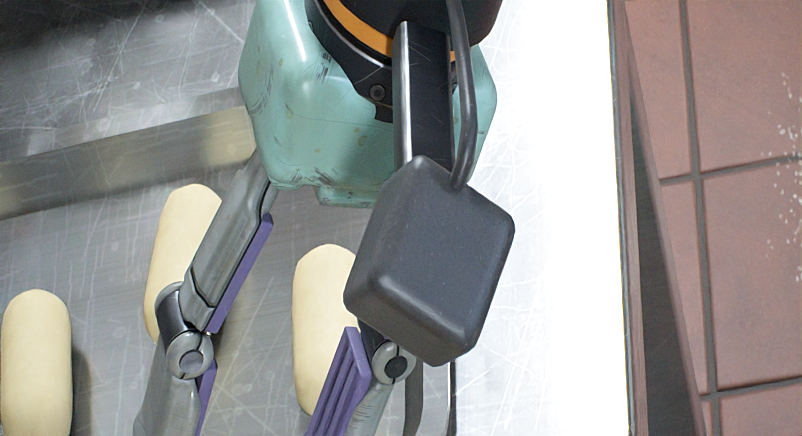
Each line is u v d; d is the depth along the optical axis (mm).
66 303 791
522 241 750
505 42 806
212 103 803
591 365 713
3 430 740
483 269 377
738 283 1808
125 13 877
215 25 857
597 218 747
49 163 816
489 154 777
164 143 807
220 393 746
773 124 1894
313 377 706
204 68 845
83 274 796
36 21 890
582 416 702
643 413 725
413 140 399
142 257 792
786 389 1736
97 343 775
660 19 2001
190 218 759
